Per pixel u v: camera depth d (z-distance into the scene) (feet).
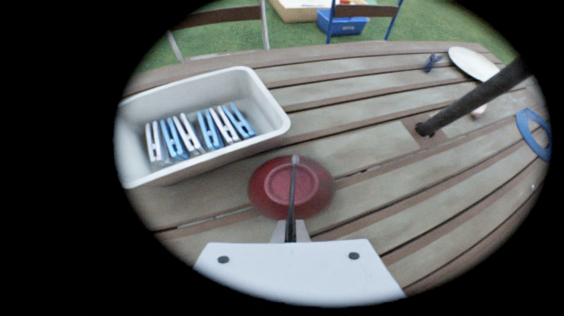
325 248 0.326
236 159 0.983
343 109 1.328
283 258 0.288
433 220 1.046
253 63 1.401
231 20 2.178
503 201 1.192
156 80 1.177
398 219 1.017
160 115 0.973
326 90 1.388
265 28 2.471
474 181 1.229
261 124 1.147
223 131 0.977
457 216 1.091
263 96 0.954
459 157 1.306
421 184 1.148
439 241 0.987
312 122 1.230
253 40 4.999
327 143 1.173
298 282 0.234
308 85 1.382
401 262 0.901
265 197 0.768
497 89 0.775
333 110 1.308
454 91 1.677
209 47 4.595
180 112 1.039
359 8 2.601
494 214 1.129
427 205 1.086
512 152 1.444
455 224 1.054
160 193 0.857
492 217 1.116
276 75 1.377
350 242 0.350
